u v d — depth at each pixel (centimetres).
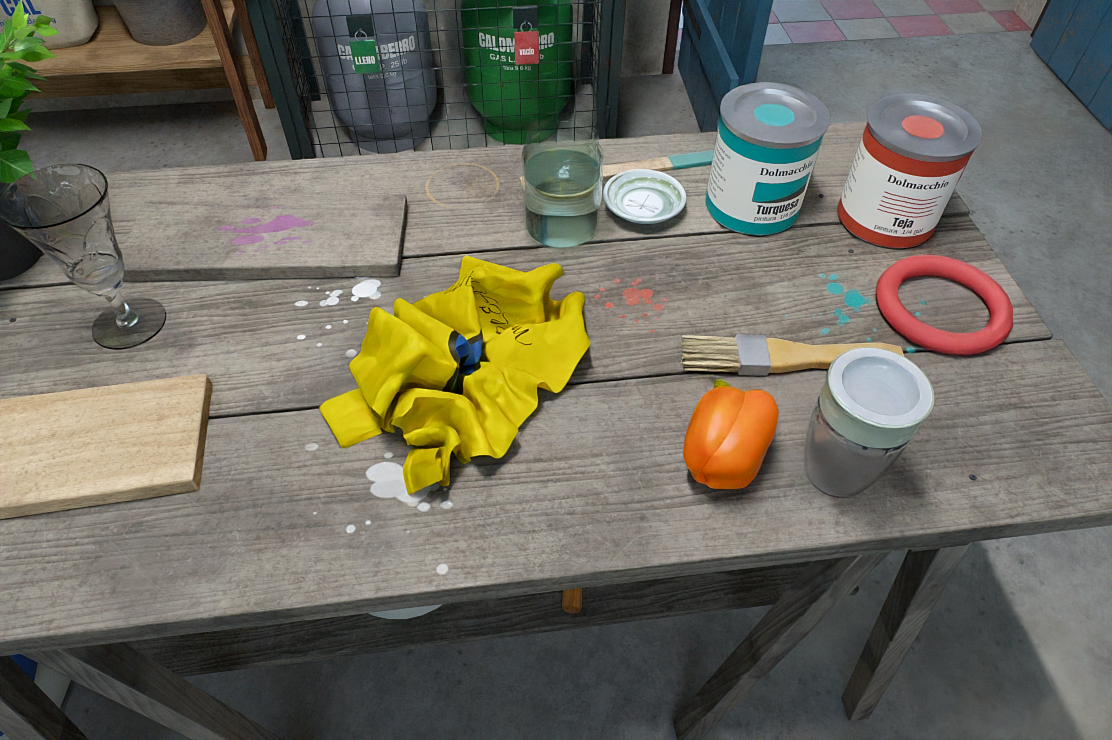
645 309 83.1
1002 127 245.7
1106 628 143.6
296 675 136.9
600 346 79.7
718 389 67.5
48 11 199.1
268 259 84.5
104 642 62.5
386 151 233.2
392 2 188.2
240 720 103.3
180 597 62.4
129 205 93.1
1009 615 145.0
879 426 58.4
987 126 246.0
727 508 68.0
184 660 109.7
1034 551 153.3
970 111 251.3
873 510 68.0
